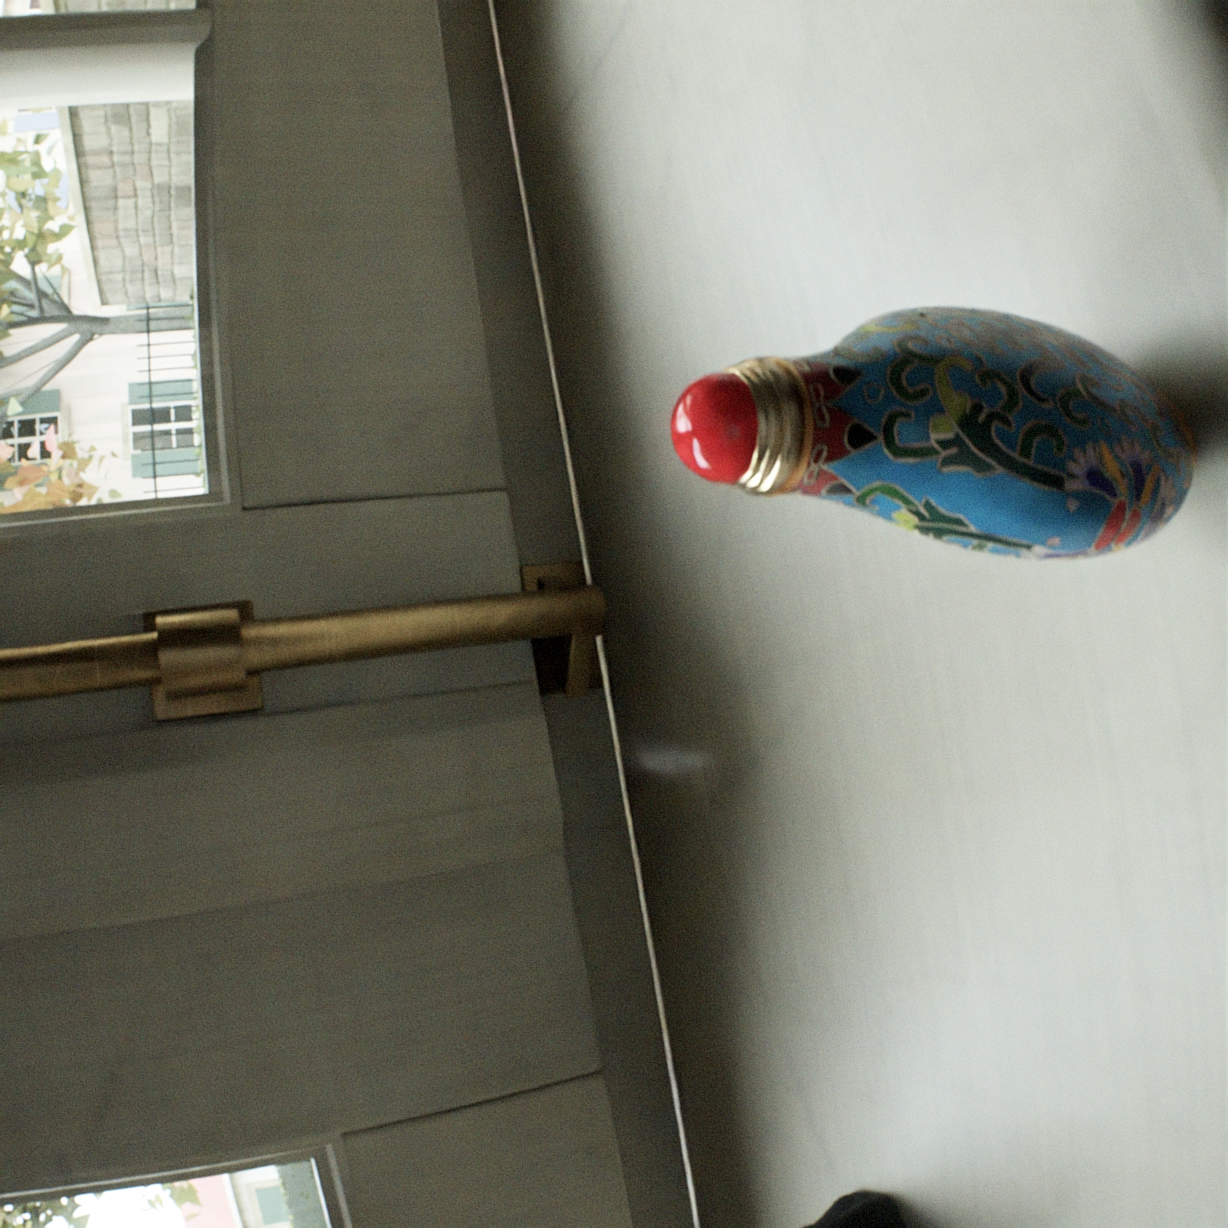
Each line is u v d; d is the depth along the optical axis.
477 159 0.349
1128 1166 0.139
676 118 0.244
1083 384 0.104
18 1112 0.225
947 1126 0.186
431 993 0.273
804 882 0.232
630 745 0.321
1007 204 0.148
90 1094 0.233
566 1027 0.286
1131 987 0.140
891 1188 0.205
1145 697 0.136
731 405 0.097
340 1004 0.264
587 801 0.322
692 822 0.285
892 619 0.192
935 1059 0.189
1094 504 0.100
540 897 0.290
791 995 0.242
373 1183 0.257
